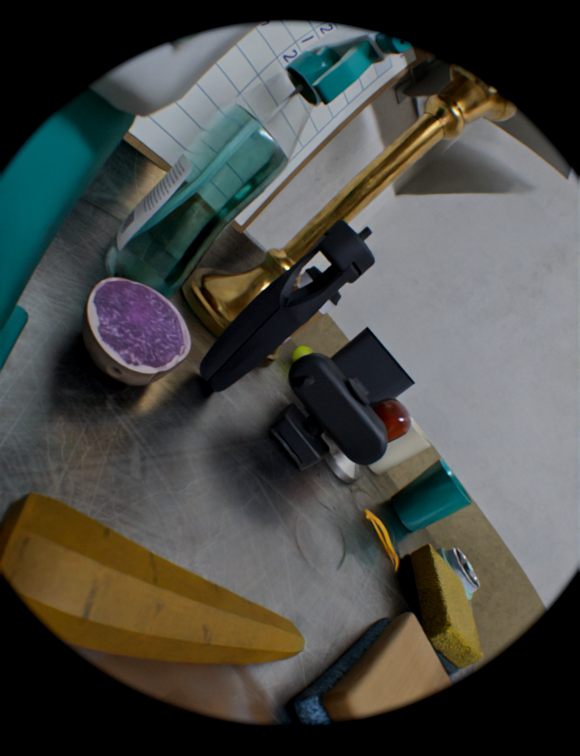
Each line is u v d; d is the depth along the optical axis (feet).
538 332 1.307
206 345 0.828
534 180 1.343
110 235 0.804
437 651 0.616
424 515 1.055
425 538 1.188
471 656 0.594
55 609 0.168
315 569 0.555
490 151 1.452
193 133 0.765
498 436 1.347
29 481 0.288
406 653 0.422
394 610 0.656
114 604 0.202
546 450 1.247
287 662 0.370
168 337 0.538
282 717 0.297
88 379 0.442
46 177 0.198
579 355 1.217
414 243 1.607
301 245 0.948
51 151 0.188
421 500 1.063
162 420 0.513
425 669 0.423
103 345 0.398
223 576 0.399
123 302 0.499
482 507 1.342
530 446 1.280
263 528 0.527
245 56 0.658
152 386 0.549
